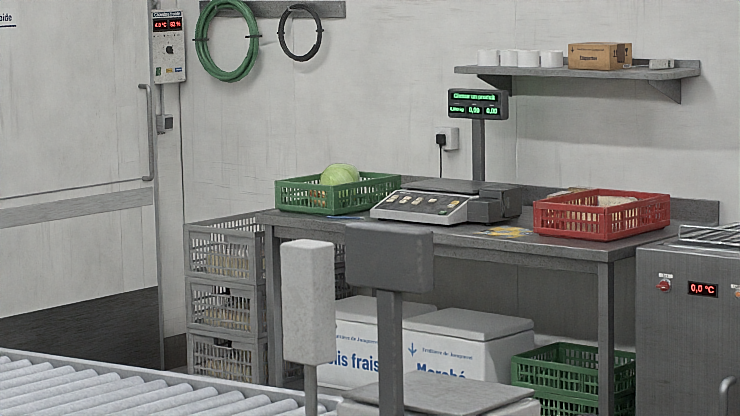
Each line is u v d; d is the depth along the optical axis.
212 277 7.143
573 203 6.329
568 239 6.075
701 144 6.405
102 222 7.663
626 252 5.915
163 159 8.046
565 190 6.766
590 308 6.796
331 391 6.868
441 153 7.087
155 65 7.851
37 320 7.430
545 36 6.780
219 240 8.039
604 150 6.671
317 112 7.569
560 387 6.342
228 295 7.110
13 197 7.287
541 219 6.134
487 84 6.981
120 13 7.653
